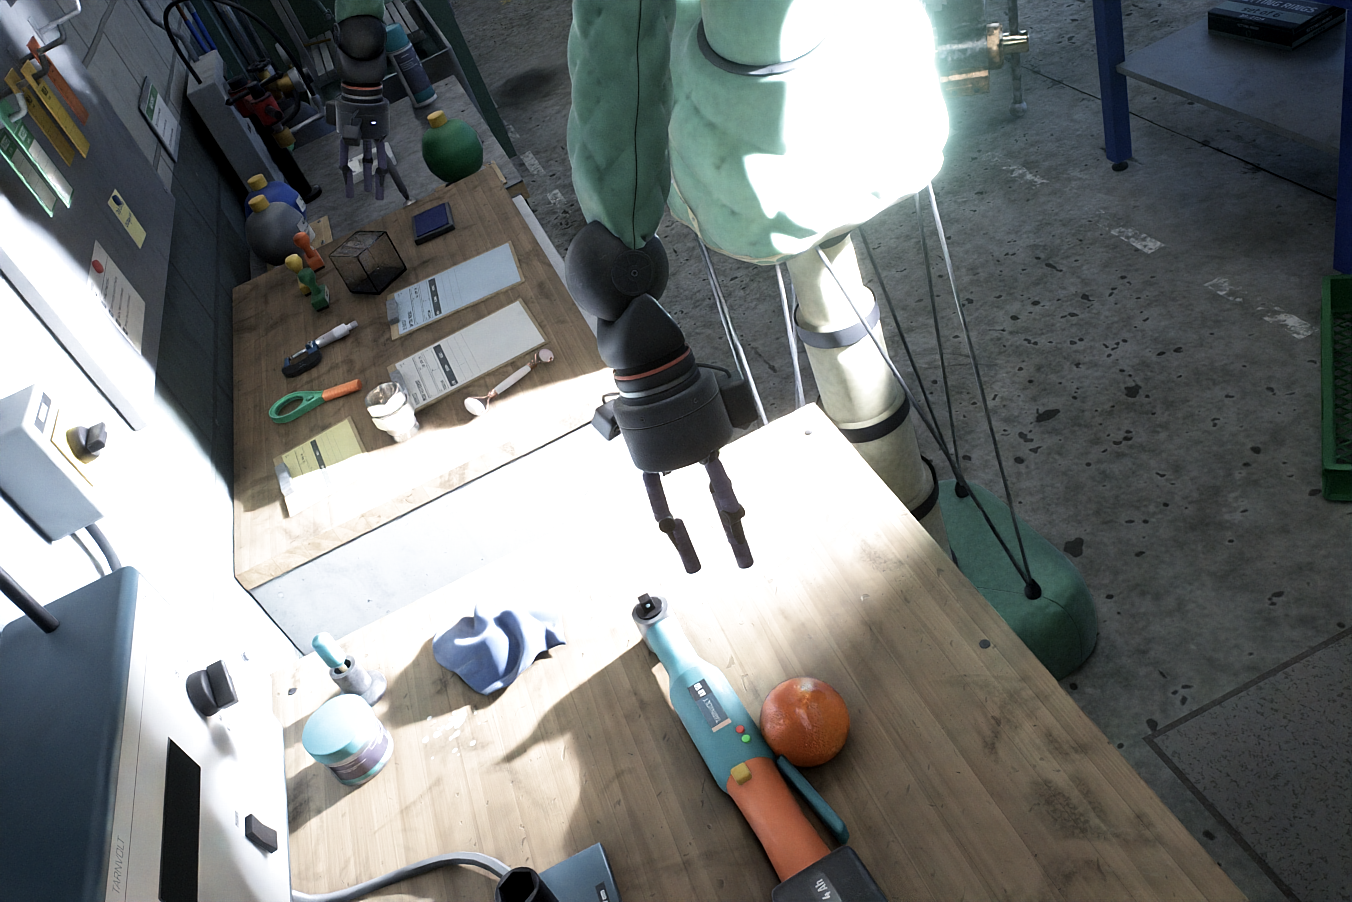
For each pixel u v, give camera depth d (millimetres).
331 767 1108
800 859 843
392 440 1508
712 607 1149
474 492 1444
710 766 951
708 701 982
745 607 1134
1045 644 1900
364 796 1113
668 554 1231
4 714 738
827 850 855
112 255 1473
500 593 1236
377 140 1754
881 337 1662
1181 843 815
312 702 1243
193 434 1508
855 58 1255
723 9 1181
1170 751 1808
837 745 932
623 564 1243
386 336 1747
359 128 1675
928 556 1103
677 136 1303
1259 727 1789
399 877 1019
